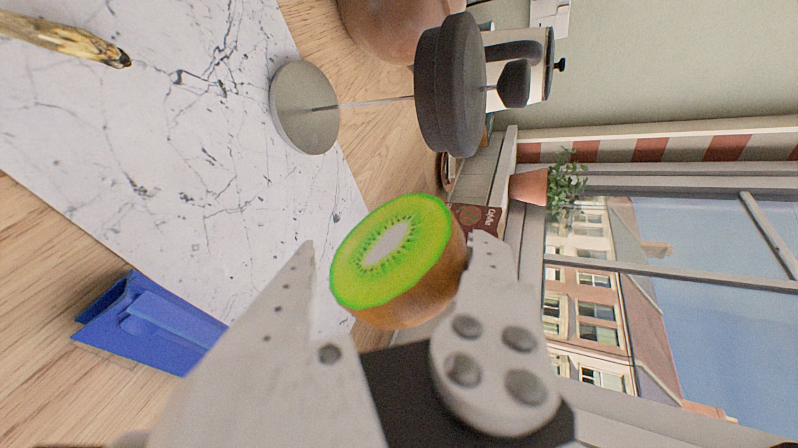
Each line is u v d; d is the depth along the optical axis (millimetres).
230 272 221
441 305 97
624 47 692
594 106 800
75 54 133
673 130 731
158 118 174
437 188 663
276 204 256
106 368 161
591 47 715
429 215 106
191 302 197
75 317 149
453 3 285
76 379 151
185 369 185
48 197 137
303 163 282
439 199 110
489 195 723
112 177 157
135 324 155
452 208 531
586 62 739
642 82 725
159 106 174
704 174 728
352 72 347
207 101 198
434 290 91
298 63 258
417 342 61
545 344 53
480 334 56
